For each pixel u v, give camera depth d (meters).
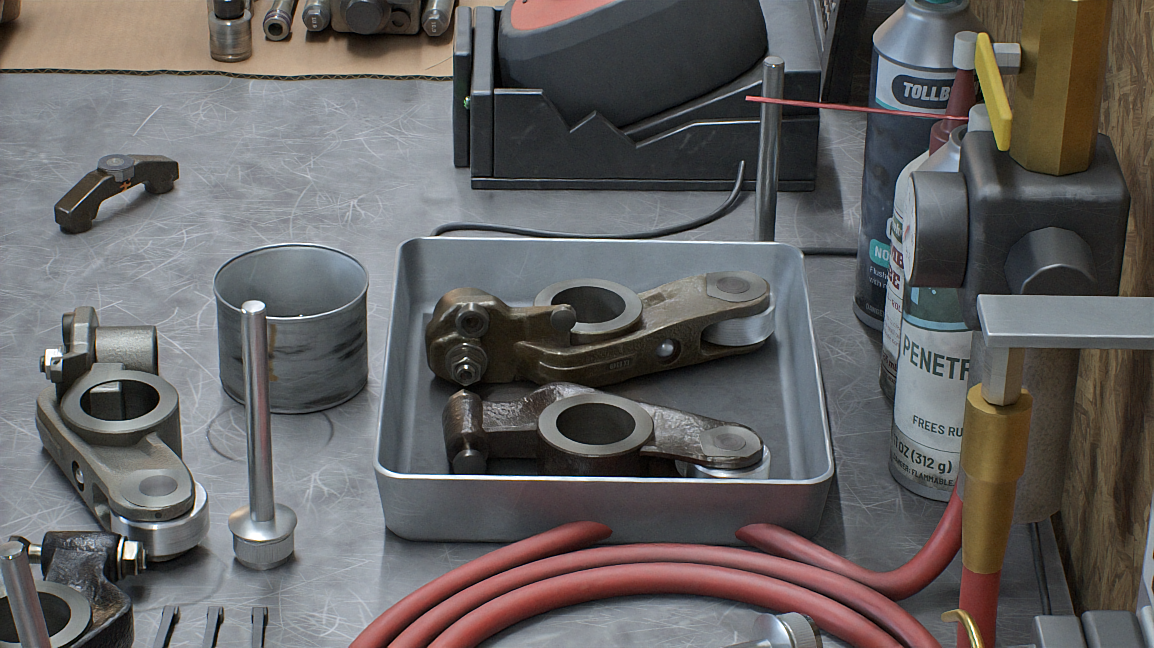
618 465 1.459
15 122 1.835
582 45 1.741
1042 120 1.196
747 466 1.460
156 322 1.623
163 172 1.749
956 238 1.214
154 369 1.564
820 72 1.742
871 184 1.595
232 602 1.395
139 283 1.661
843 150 1.824
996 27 1.715
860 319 1.638
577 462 1.457
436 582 1.386
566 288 1.586
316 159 1.799
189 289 1.656
